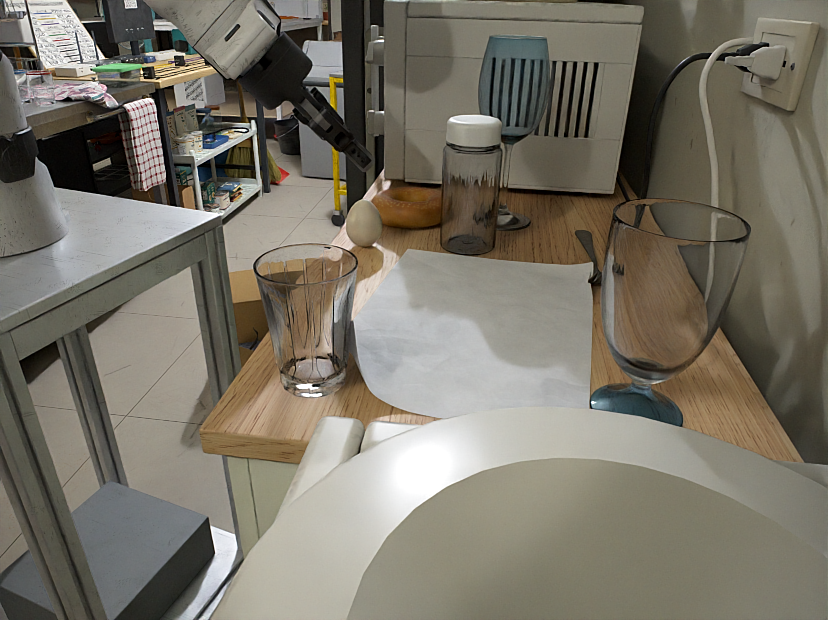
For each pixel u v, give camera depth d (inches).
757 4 23.94
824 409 17.19
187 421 69.75
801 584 9.37
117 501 45.56
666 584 10.21
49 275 27.17
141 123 88.03
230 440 16.22
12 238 28.98
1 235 28.71
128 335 86.69
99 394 46.69
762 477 11.21
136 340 85.51
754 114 23.53
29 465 25.97
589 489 11.15
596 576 10.48
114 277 28.58
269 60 25.16
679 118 33.33
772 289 20.97
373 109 39.18
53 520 28.06
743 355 22.88
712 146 21.11
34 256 29.06
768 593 9.53
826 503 10.68
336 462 12.91
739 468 11.41
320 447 13.32
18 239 29.15
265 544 9.75
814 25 18.99
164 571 40.77
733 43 20.30
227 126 139.57
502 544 10.50
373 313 22.11
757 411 17.37
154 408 71.76
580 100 36.39
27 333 24.83
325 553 9.47
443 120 34.02
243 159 151.22
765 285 21.52
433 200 29.98
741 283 23.58
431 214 29.47
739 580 9.83
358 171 57.35
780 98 20.75
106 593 38.54
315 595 8.78
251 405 17.19
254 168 146.24
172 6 23.45
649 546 10.57
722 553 10.15
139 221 33.66
